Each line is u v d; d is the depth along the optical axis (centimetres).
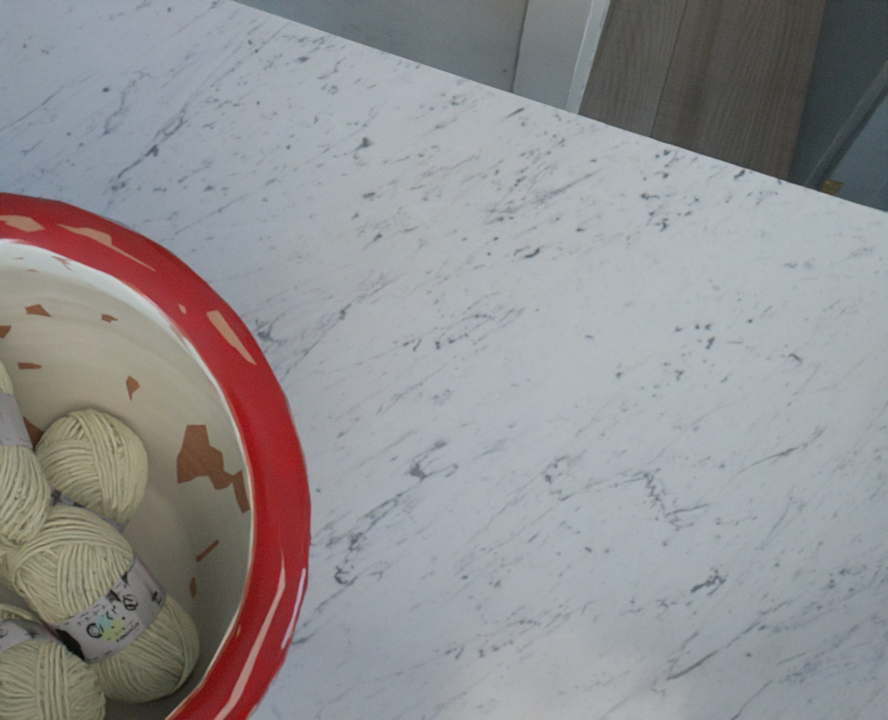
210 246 94.4
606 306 95.4
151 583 74.8
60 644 70.5
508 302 94.8
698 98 185.6
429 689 83.1
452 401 91.5
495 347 93.4
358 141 98.8
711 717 83.8
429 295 94.5
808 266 97.9
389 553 86.7
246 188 96.5
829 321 96.3
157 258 66.8
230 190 96.3
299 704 81.8
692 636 86.1
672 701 84.1
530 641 85.1
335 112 99.6
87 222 67.2
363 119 99.6
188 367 76.6
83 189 95.2
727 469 91.2
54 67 98.8
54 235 66.6
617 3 190.5
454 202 97.6
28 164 95.5
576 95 152.1
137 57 99.9
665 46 188.4
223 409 76.7
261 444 63.3
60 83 98.4
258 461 63.0
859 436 92.9
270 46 101.3
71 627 71.6
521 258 96.3
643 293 96.0
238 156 97.4
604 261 96.7
